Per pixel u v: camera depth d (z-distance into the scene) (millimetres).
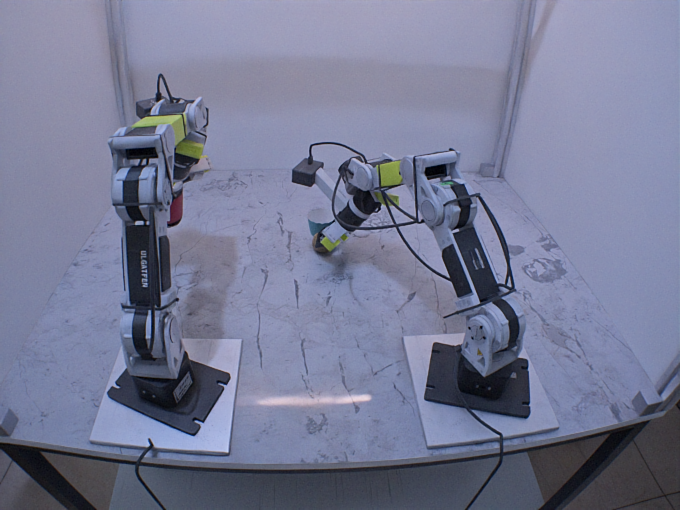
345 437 612
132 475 1036
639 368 713
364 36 1142
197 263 947
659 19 615
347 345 768
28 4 653
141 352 559
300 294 877
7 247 663
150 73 1146
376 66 1197
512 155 1321
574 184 979
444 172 677
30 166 733
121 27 1028
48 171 806
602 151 852
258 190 1244
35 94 721
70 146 898
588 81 873
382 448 598
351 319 824
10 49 621
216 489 1039
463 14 1111
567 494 855
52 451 575
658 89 646
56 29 760
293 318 819
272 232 1063
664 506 1145
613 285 829
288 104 1248
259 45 1136
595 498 1199
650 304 705
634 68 704
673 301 640
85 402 617
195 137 739
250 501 1020
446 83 1237
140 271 564
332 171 1368
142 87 1168
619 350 756
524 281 937
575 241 984
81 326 759
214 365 701
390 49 1169
